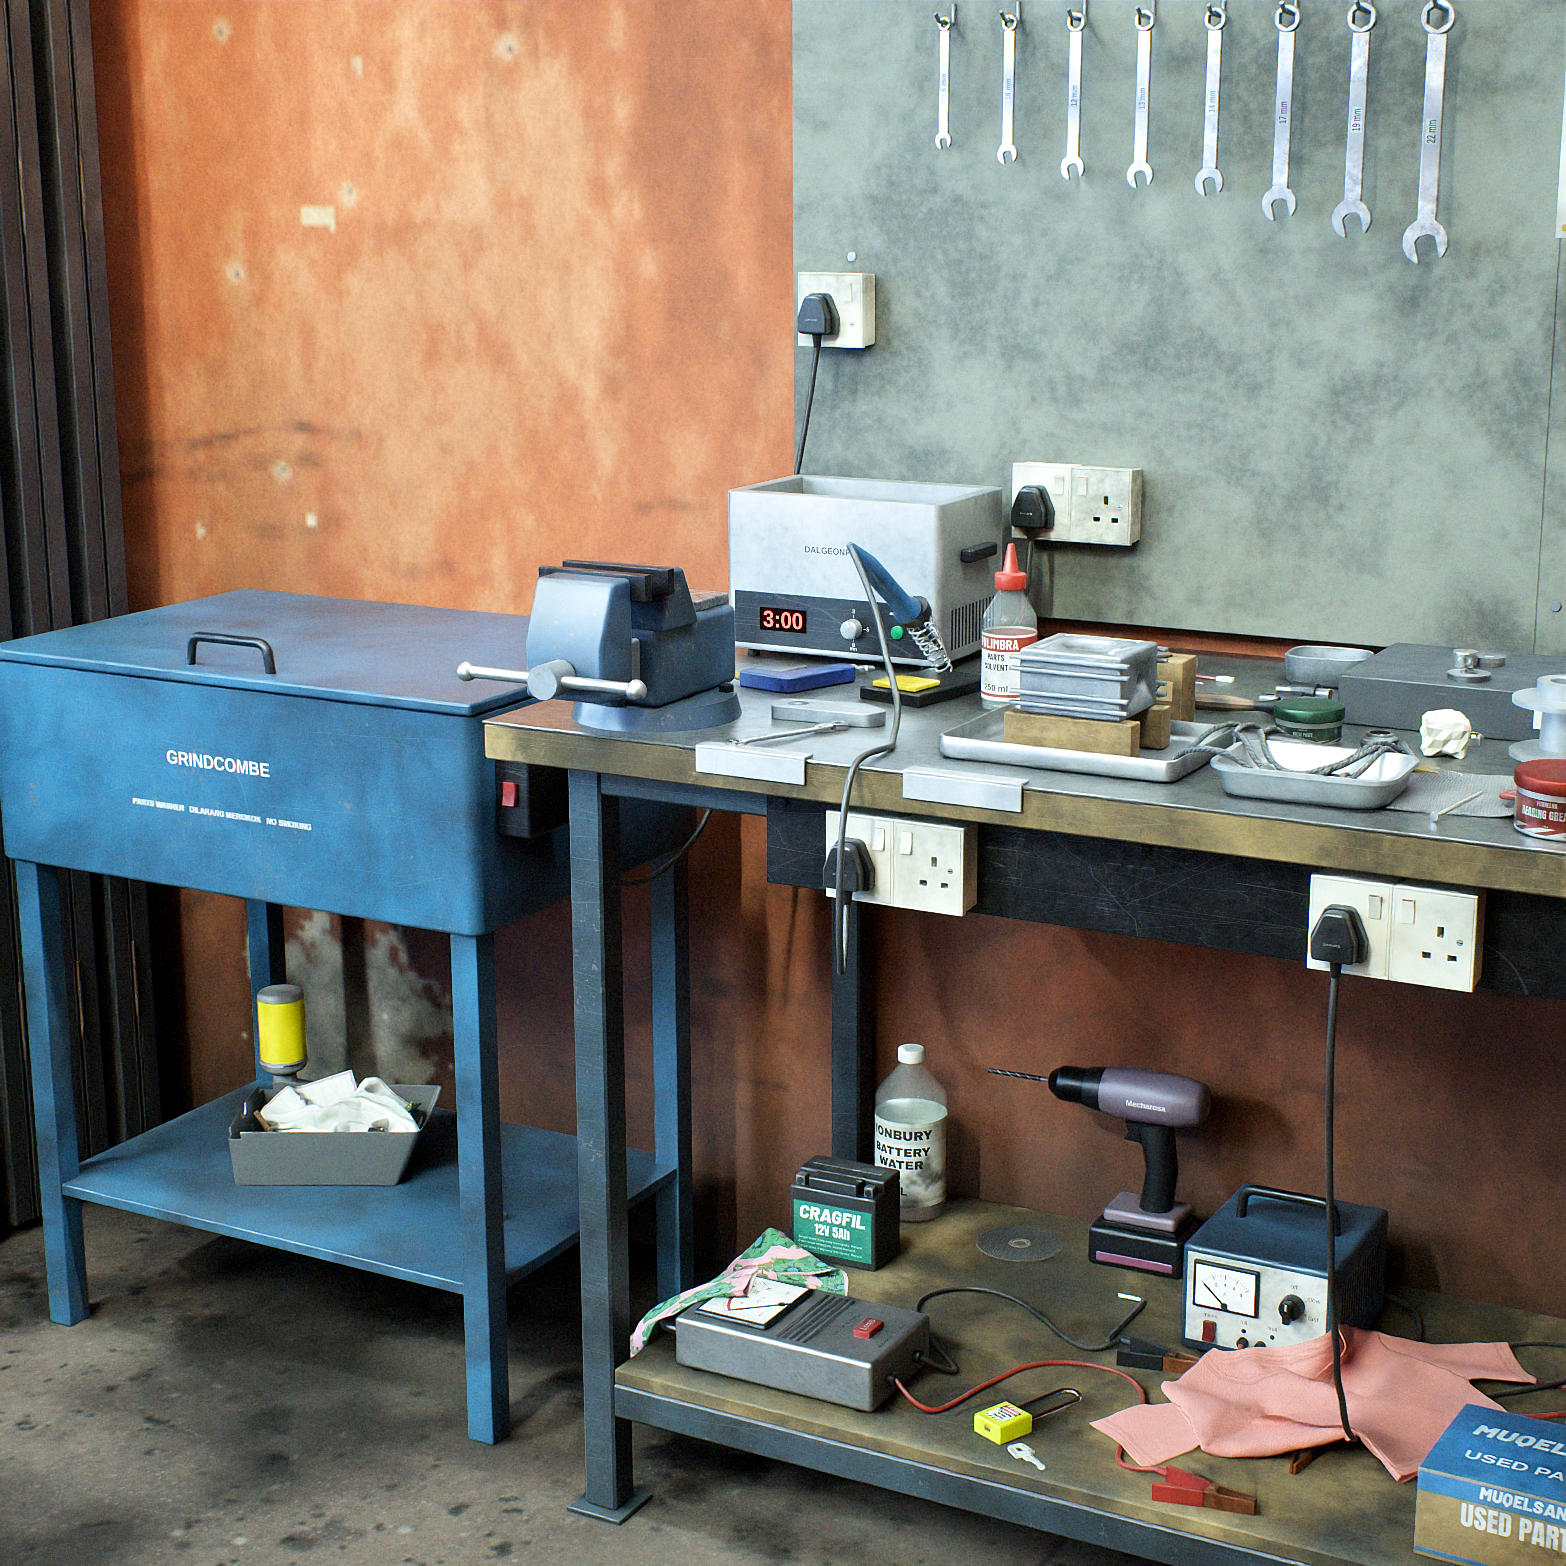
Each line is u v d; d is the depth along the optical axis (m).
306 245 3.528
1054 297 2.973
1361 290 2.801
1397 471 2.823
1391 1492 2.575
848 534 2.891
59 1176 3.312
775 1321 2.808
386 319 3.489
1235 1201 2.953
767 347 3.216
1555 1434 2.500
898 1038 3.333
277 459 3.630
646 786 2.663
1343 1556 2.460
